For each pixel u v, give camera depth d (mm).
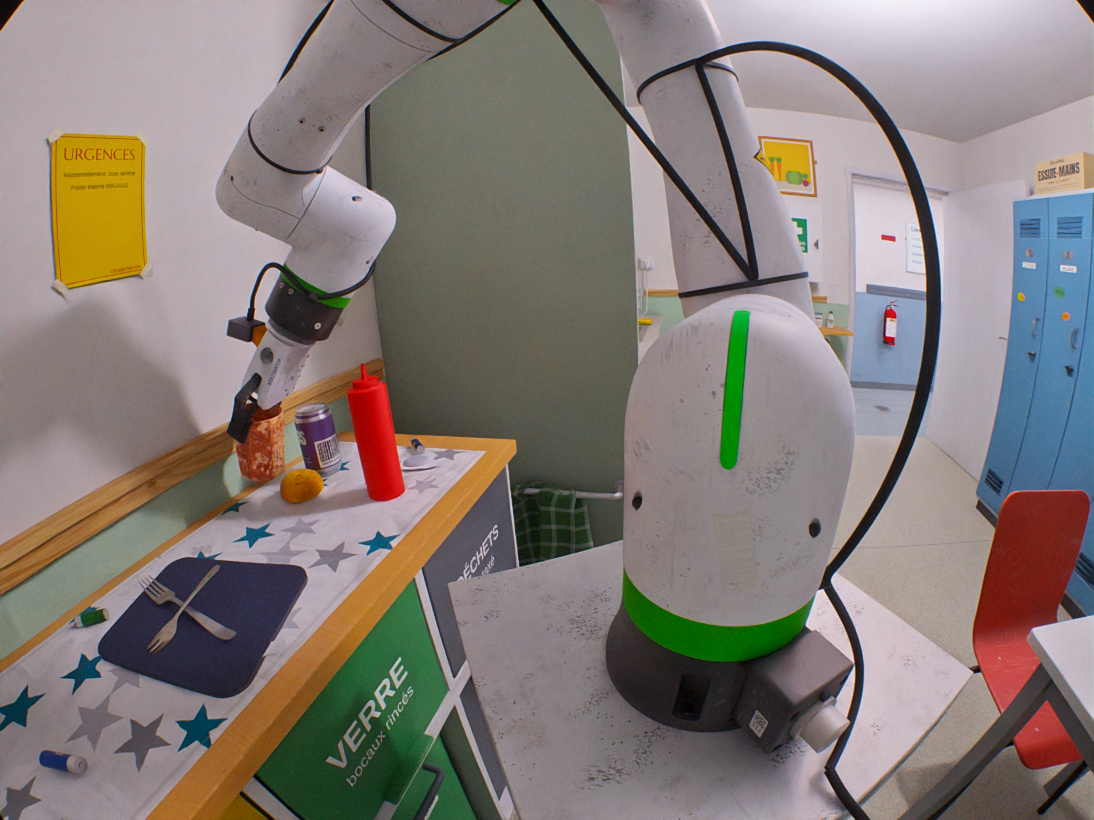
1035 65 752
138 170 364
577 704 269
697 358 186
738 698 221
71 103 231
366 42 232
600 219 806
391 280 961
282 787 254
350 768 348
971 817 496
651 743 232
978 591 1275
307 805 274
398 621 471
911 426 151
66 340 316
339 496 612
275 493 623
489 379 981
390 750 424
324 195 406
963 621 1164
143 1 253
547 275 871
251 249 618
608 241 818
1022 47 701
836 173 2428
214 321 565
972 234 1964
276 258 679
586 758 226
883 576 1569
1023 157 1336
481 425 1025
